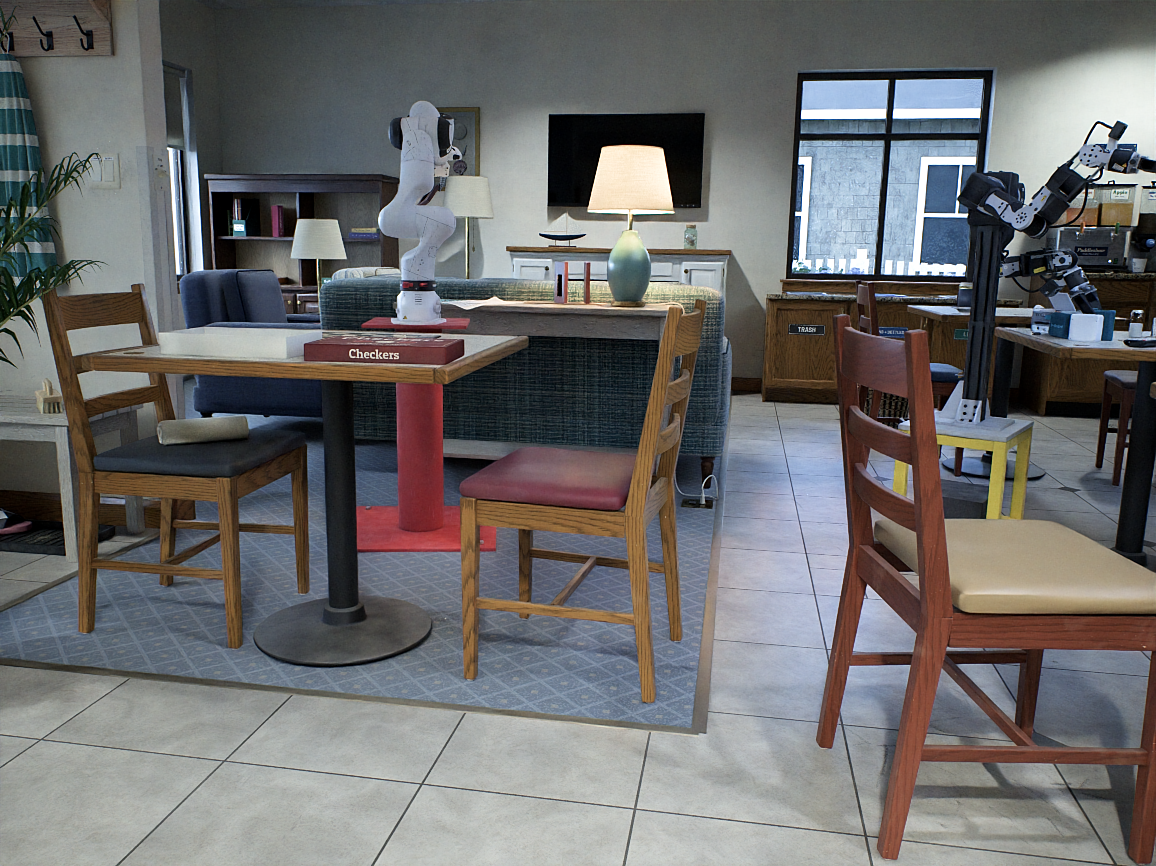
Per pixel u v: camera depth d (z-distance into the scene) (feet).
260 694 6.913
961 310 13.889
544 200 22.932
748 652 7.797
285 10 23.193
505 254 23.339
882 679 7.341
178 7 22.032
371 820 5.412
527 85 22.509
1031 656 6.244
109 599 8.713
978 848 5.253
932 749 5.016
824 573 9.778
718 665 7.540
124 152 10.203
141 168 10.193
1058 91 20.568
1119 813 5.611
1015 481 10.096
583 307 11.635
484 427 13.543
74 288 10.602
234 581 7.535
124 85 10.065
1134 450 9.635
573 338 12.911
